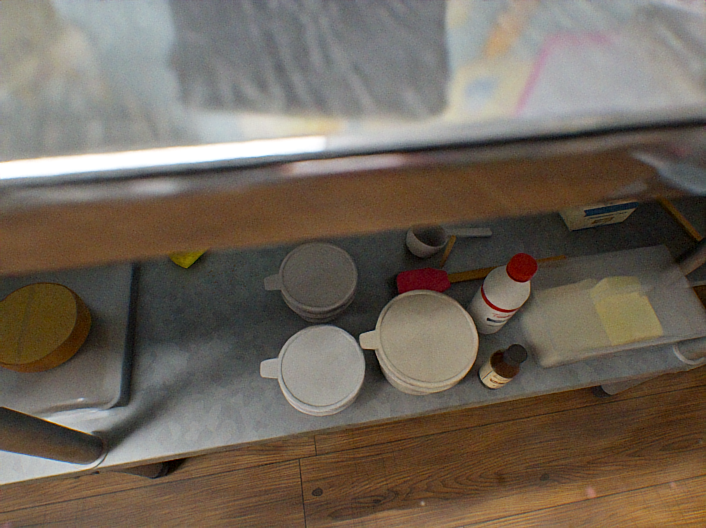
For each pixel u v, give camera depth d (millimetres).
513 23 144
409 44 135
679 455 962
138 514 856
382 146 115
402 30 139
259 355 721
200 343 726
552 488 916
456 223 876
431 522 874
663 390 1033
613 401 1014
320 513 872
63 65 123
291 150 112
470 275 805
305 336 654
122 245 126
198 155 109
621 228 891
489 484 914
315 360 636
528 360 740
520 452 948
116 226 119
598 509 900
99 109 115
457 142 118
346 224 137
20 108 114
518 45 138
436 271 804
